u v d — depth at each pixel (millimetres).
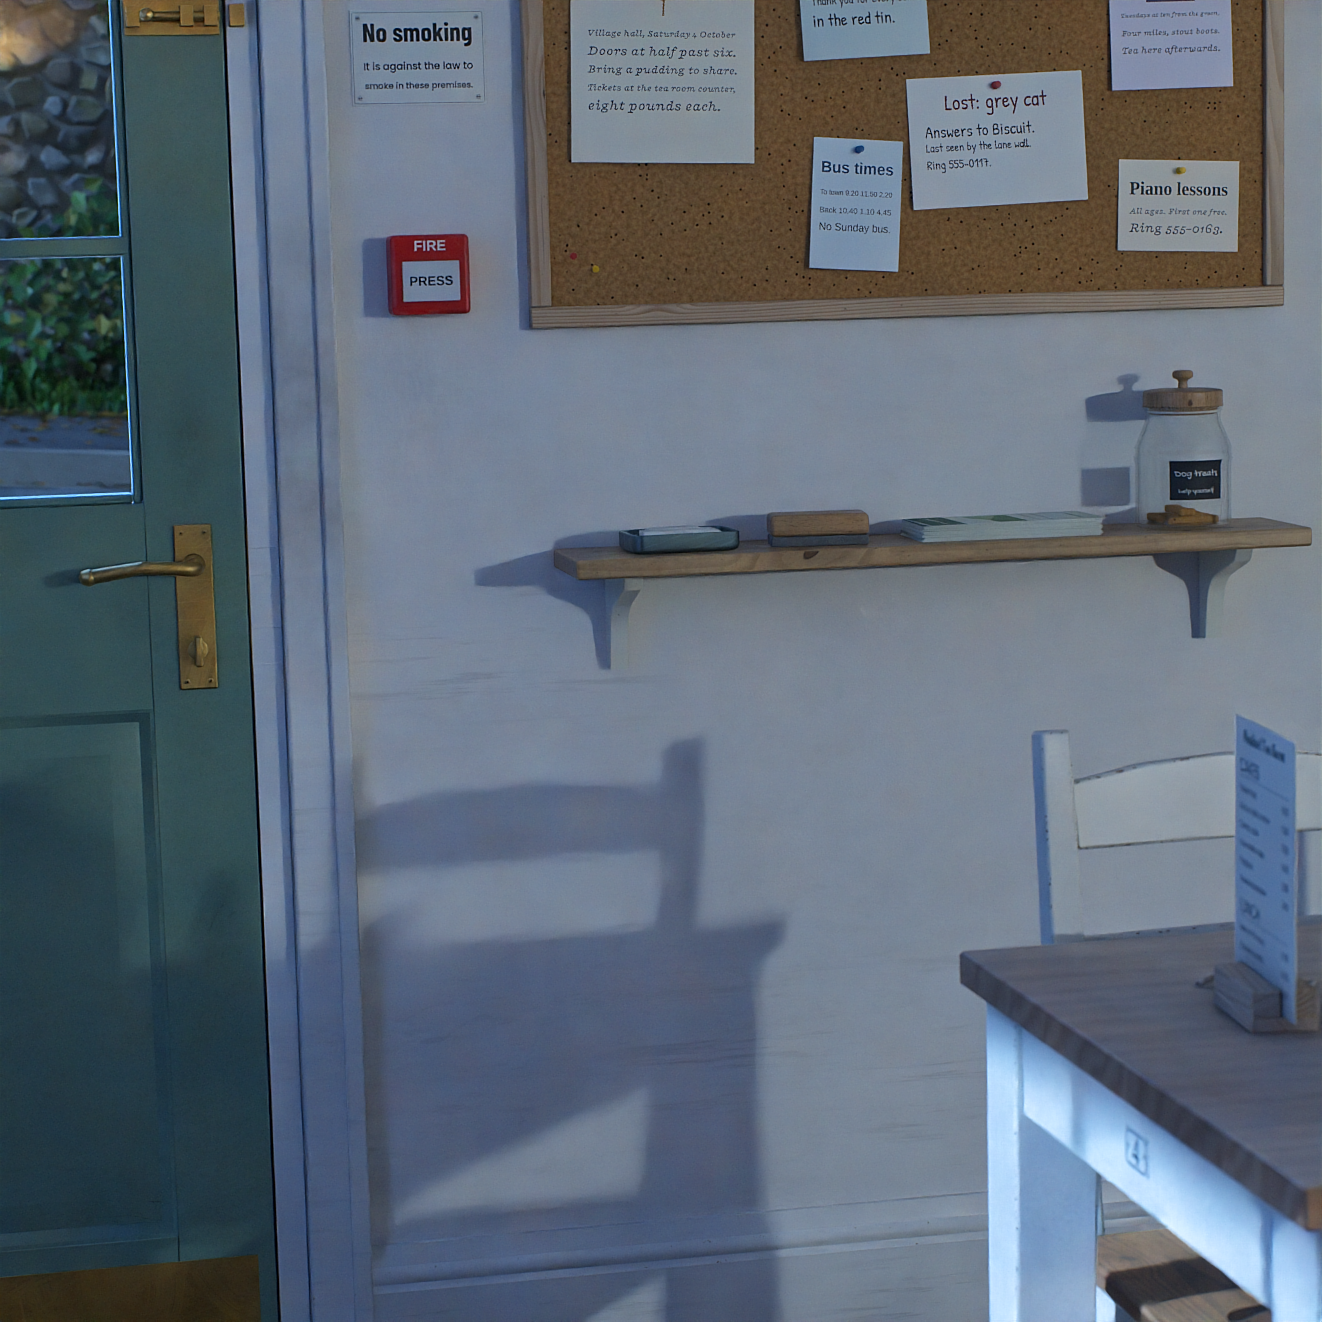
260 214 3501
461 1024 3663
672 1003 3711
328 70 3497
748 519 3658
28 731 3534
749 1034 3736
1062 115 3658
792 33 3585
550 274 3557
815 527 3562
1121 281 3701
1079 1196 2608
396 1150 3665
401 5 3504
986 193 3648
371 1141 3658
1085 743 3776
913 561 3548
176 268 3492
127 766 3559
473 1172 3688
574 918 3674
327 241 3492
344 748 3566
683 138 3568
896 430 3681
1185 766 2880
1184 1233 2247
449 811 3628
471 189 3545
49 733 3539
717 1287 3743
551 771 3647
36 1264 3598
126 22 3432
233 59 3475
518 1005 3674
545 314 3560
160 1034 3602
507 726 3630
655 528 3559
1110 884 3805
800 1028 3748
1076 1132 2461
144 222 3479
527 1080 3687
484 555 3600
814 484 3669
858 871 3738
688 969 3710
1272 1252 2093
